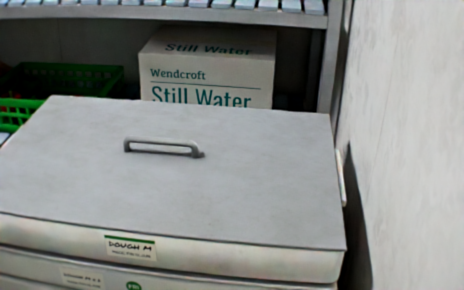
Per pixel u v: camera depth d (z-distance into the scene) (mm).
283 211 699
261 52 1286
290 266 655
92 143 846
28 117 1365
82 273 710
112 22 1659
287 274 664
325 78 1132
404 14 602
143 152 826
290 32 1617
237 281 682
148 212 686
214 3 1070
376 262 656
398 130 607
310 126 927
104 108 966
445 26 440
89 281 717
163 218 676
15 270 732
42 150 818
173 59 1258
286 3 1091
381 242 641
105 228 656
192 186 745
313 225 673
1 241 701
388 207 624
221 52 1276
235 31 1441
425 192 475
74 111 951
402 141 583
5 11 1122
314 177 777
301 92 1723
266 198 725
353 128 961
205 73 1269
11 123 1384
